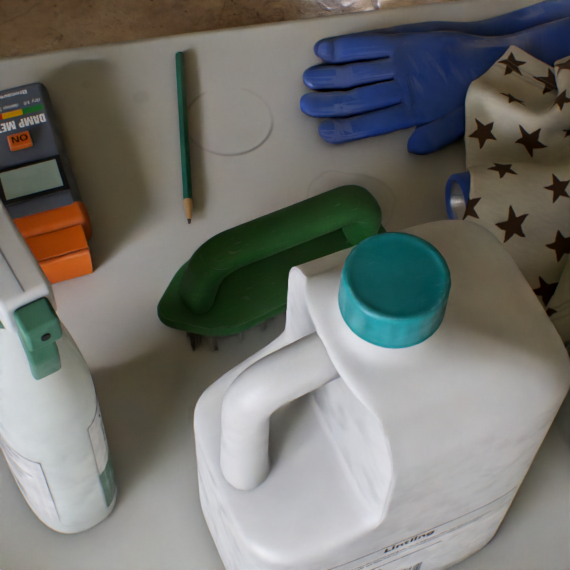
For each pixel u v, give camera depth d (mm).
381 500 579
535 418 570
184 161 883
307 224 765
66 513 707
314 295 561
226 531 660
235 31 961
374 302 516
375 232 802
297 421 631
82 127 905
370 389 537
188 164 883
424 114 904
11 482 756
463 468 582
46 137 864
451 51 937
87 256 818
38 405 607
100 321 819
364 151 902
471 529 678
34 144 861
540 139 879
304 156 897
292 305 611
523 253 848
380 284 521
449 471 576
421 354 540
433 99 911
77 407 620
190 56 946
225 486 630
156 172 886
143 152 895
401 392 539
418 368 540
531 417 566
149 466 765
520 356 561
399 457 544
